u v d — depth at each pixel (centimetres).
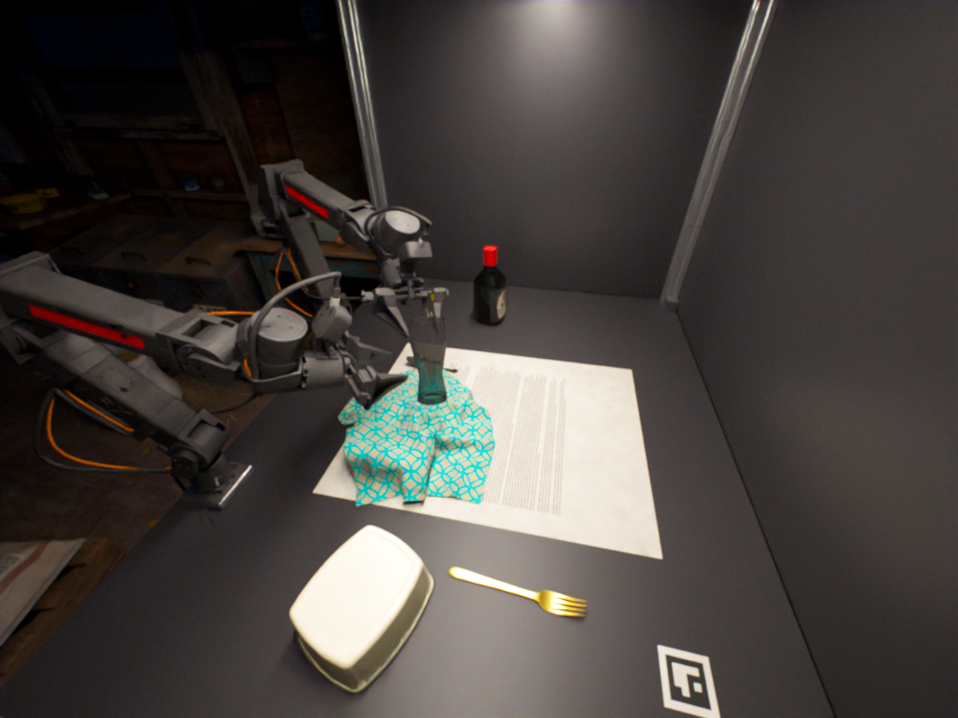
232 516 64.5
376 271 169.0
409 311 119.1
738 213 85.0
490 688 46.6
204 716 44.5
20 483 167.8
